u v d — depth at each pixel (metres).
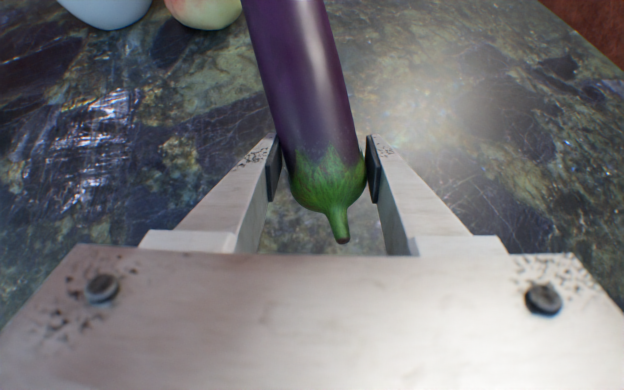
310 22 0.139
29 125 0.263
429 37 0.328
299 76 0.130
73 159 0.247
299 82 0.130
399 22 0.337
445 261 0.054
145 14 0.337
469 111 0.282
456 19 0.349
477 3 0.371
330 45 0.141
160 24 0.327
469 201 0.241
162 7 0.343
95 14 0.283
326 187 0.122
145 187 0.237
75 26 0.330
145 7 0.320
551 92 0.303
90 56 0.304
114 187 0.236
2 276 0.200
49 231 0.218
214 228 0.083
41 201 0.229
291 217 0.231
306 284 0.051
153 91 0.280
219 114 0.269
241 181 0.105
